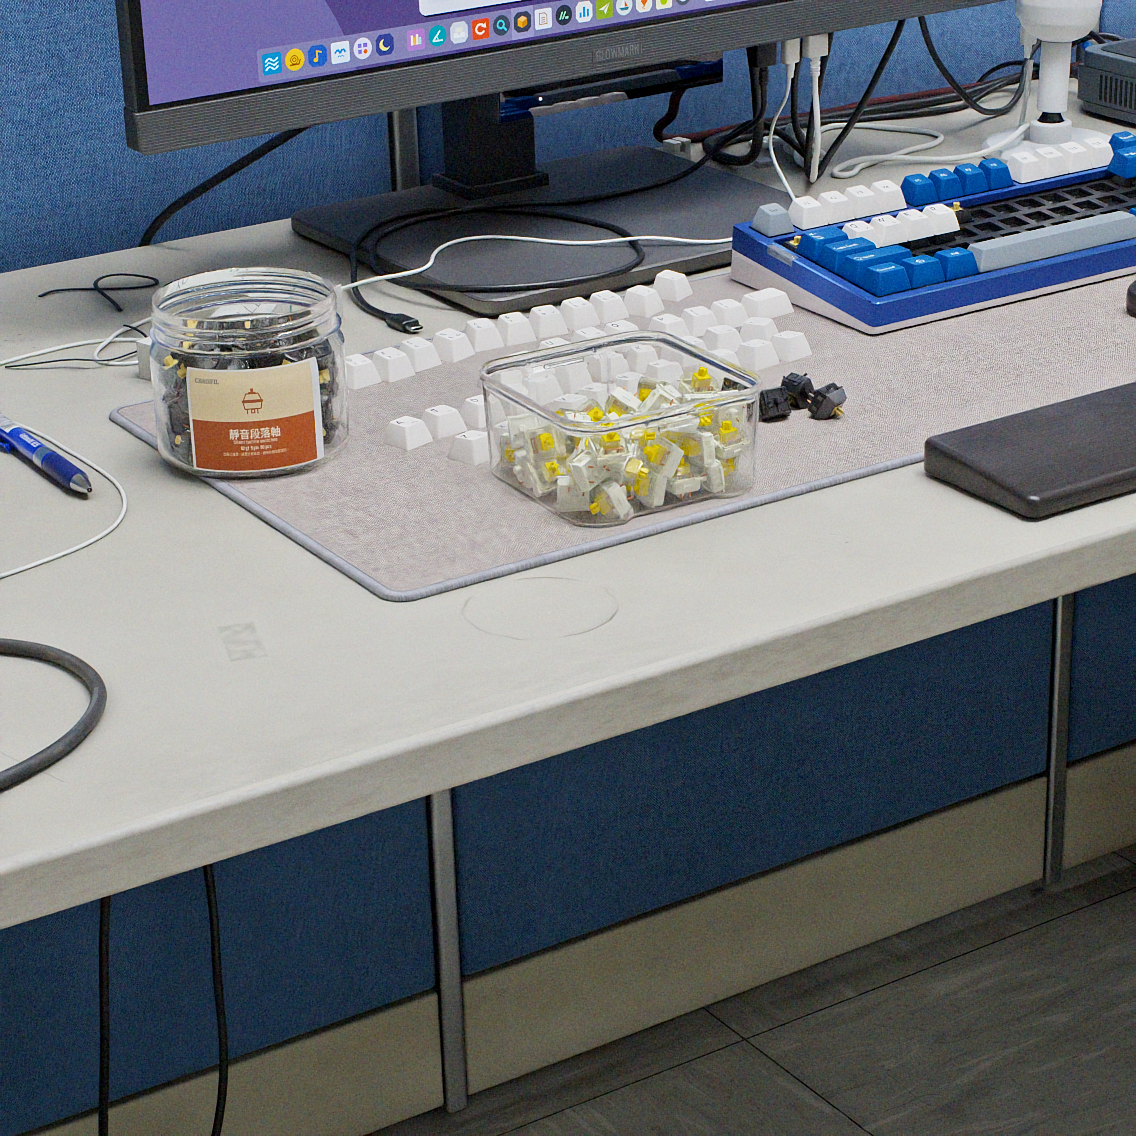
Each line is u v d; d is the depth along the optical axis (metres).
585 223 1.682
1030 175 1.658
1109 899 2.408
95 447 1.377
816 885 2.249
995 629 2.267
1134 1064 2.170
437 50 1.548
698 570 1.211
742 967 2.232
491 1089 2.164
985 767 2.313
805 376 1.392
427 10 1.536
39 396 1.451
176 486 1.324
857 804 2.244
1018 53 2.086
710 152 1.755
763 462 1.323
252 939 1.956
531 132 1.754
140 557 1.243
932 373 1.435
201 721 1.086
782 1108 2.128
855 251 1.525
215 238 1.719
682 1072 2.178
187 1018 1.947
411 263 1.615
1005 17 2.068
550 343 1.465
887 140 1.896
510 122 1.743
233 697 1.105
